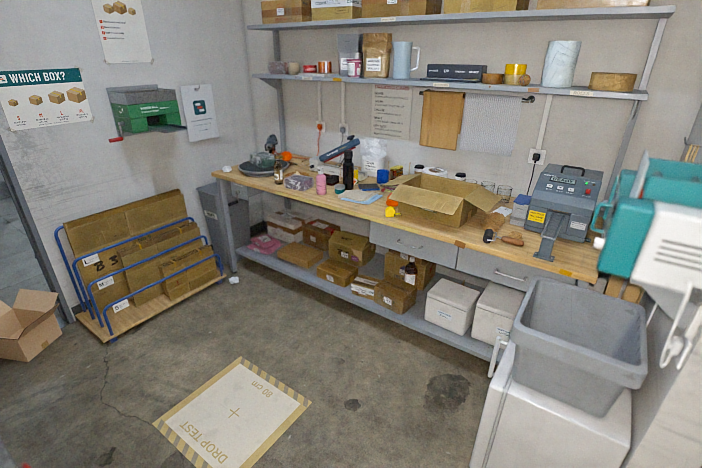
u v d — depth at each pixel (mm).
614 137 1814
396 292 2241
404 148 2514
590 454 1193
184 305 2629
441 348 2254
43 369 2077
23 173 2033
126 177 2505
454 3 1784
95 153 2310
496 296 2017
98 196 2389
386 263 2549
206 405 1877
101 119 2288
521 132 2055
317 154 2938
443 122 2176
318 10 2223
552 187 1691
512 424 1336
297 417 1819
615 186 1161
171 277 2529
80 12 2055
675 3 1519
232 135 3133
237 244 3124
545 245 1515
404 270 2486
